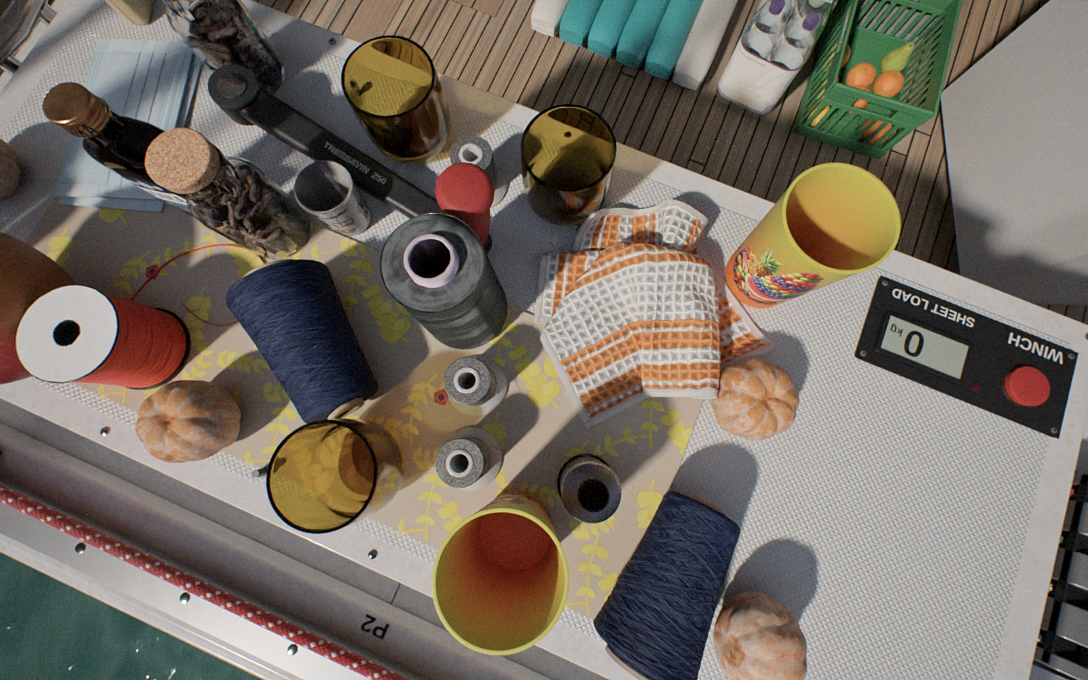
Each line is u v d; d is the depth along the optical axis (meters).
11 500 0.366
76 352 0.345
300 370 0.351
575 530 0.395
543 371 0.418
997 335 0.427
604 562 0.391
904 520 0.402
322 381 0.352
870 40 1.445
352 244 0.437
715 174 1.375
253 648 0.374
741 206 0.452
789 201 0.363
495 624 0.293
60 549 0.385
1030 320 0.435
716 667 0.381
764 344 0.414
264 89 0.421
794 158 1.386
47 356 0.344
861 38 1.448
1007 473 0.409
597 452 0.406
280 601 0.400
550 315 0.423
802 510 0.402
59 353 0.344
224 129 0.460
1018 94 1.118
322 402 0.350
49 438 0.451
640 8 1.369
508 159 0.457
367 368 0.382
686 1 1.370
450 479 0.351
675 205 0.407
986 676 0.381
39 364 0.343
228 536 0.420
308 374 0.350
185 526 0.411
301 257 0.434
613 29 1.361
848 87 1.192
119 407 0.412
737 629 0.339
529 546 0.390
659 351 0.395
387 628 0.397
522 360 0.419
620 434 0.409
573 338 0.407
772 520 0.401
